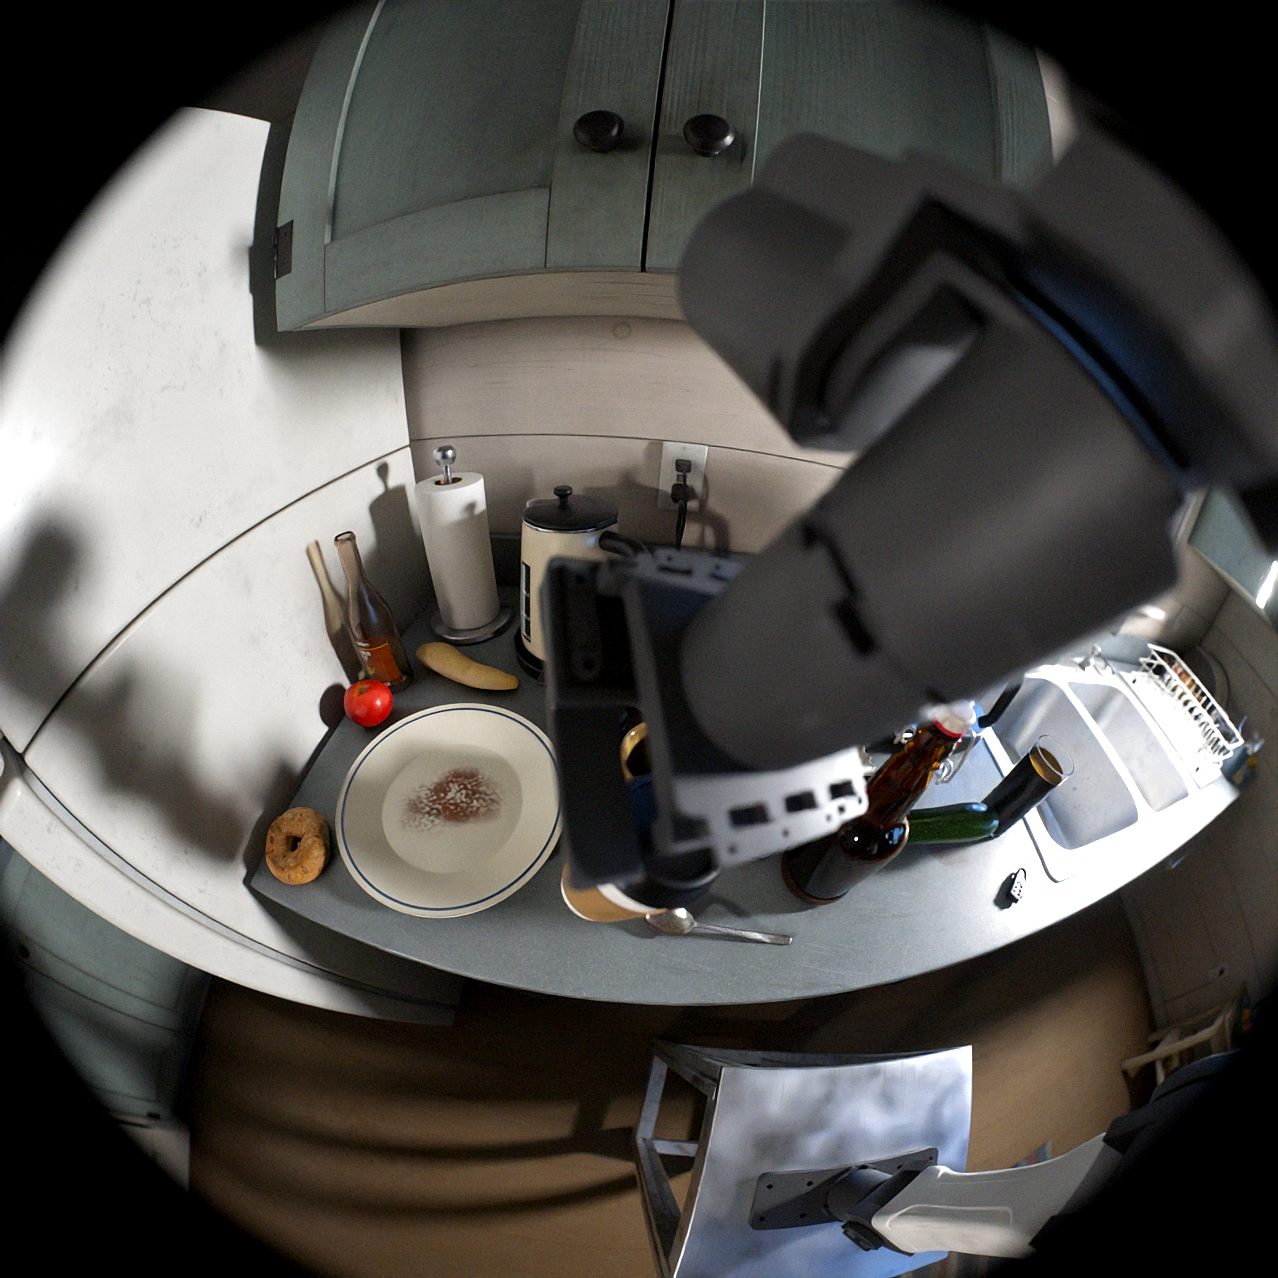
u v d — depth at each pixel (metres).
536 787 0.401
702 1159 0.177
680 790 0.093
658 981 0.270
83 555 0.094
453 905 0.283
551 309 0.396
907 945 0.283
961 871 0.340
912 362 0.058
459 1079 0.603
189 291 0.102
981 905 0.303
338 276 0.186
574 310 0.410
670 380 0.519
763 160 0.147
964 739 0.456
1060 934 0.832
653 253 0.201
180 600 0.204
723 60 0.079
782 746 0.090
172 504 0.177
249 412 0.236
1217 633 0.578
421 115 0.100
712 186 0.163
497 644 0.596
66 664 0.085
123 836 0.120
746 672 0.086
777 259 0.053
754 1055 0.653
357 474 0.440
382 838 0.330
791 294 0.054
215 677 0.252
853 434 0.076
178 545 0.193
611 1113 0.592
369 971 0.445
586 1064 0.701
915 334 0.050
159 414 0.134
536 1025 0.772
